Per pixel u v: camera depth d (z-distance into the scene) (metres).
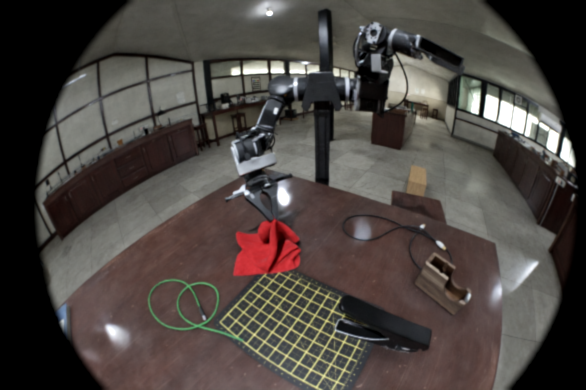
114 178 2.404
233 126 4.914
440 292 0.330
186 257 0.485
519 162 2.303
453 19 1.631
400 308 0.351
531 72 1.385
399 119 3.344
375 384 0.228
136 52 2.039
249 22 2.478
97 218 2.025
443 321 0.302
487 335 0.235
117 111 2.380
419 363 0.242
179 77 3.295
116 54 1.681
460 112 4.697
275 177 0.490
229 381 0.235
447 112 7.533
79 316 0.223
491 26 1.098
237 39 3.098
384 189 2.347
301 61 6.368
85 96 1.528
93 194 2.054
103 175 2.175
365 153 3.441
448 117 6.863
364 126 5.513
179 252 0.500
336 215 0.629
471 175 2.754
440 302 0.334
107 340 0.218
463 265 0.412
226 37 2.816
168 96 3.293
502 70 2.336
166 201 2.324
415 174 2.239
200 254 0.497
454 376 0.194
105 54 1.415
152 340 0.269
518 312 0.734
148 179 3.093
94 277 0.362
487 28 1.248
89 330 0.210
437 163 3.134
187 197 2.377
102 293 0.325
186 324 0.322
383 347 0.285
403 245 0.502
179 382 0.209
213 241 0.542
